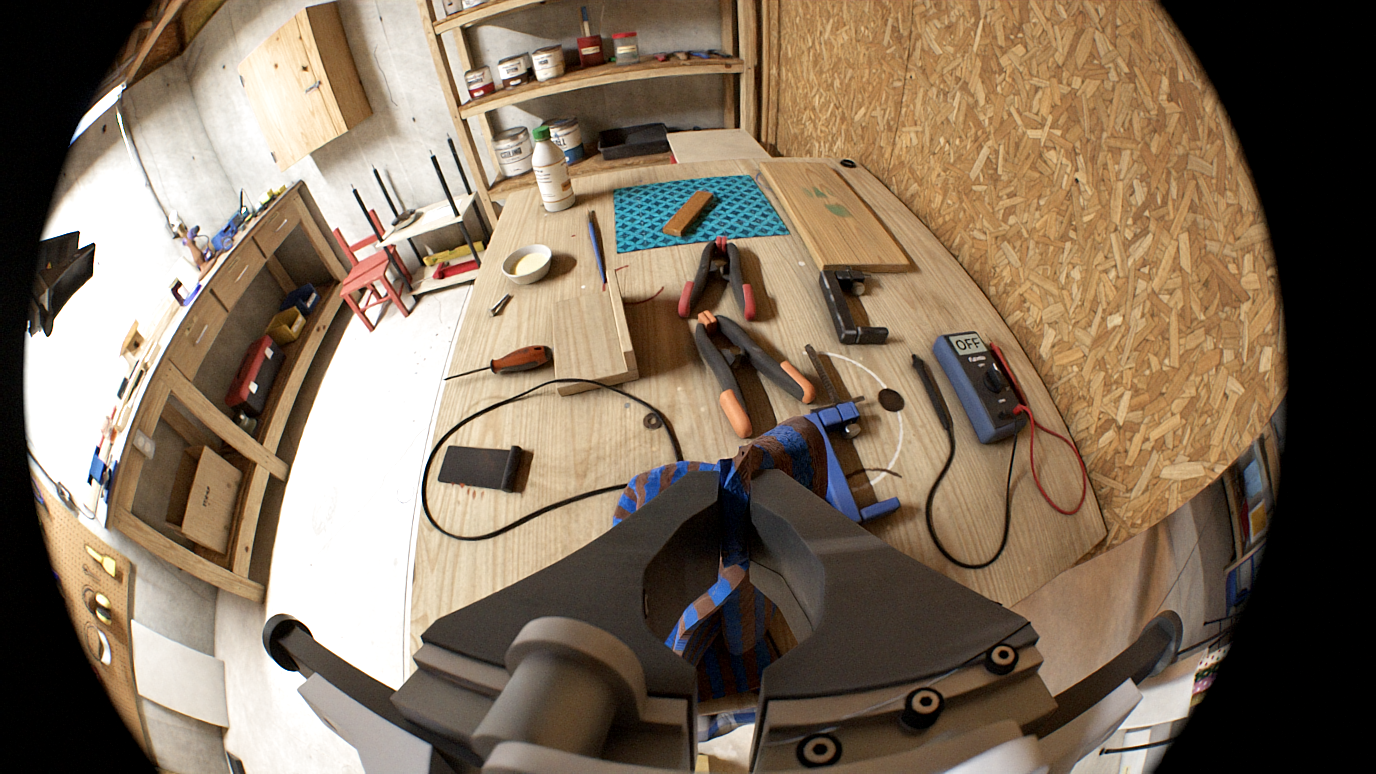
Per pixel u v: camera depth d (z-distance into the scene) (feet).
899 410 1.234
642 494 1.051
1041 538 0.848
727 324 1.447
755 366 1.382
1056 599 2.329
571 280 1.807
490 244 2.119
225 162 3.430
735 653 0.793
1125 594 1.844
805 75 2.857
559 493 1.192
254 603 2.991
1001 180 1.241
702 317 1.470
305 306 5.372
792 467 0.408
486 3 2.688
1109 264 0.738
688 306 1.536
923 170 1.833
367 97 3.908
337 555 3.562
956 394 1.238
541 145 1.920
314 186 4.763
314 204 5.038
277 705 2.123
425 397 4.904
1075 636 1.941
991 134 1.182
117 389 1.558
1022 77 0.809
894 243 1.705
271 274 5.502
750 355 1.373
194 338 2.622
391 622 3.112
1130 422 0.709
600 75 3.718
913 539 0.970
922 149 1.768
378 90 3.887
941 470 1.080
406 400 4.911
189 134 2.221
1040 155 0.932
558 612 0.180
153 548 1.381
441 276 6.092
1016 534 0.887
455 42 3.552
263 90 2.477
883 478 1.101
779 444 0.415
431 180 5.423
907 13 1.283
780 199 2.065
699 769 1.935
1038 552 0.824
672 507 0.301
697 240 1.890
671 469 1.116
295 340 5.129
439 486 1.233
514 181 4.824
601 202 2.250
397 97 4.097
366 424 4.731
